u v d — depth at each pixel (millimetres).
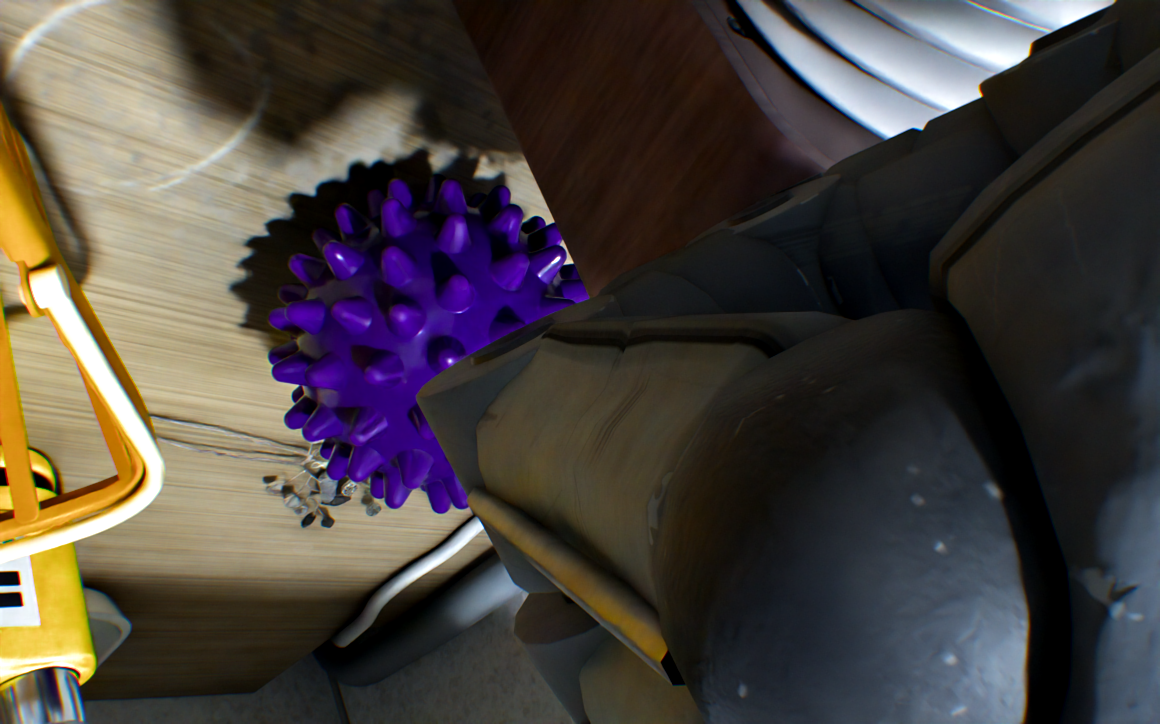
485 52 204
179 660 486
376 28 227
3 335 199
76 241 246
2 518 191
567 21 182
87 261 253
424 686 565
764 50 158
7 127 183
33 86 206
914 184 88
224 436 340
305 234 274
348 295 236
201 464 349
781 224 91
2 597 274
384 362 227
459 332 231
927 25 140
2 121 183
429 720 559
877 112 150
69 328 141
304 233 274
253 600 457
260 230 267
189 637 467
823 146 148
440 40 236
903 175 89
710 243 92
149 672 485
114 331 278
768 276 88
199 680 517
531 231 267
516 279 236
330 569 458
